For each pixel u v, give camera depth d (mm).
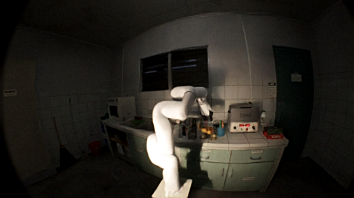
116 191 754
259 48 1075
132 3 868
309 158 746
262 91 1127
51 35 532
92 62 1553
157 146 410
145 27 1519
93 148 1319
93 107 1641
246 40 1108
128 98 1602
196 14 1276
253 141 722
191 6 1089
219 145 784
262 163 661
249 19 1050
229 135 922
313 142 774
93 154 1332
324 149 500
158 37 1563
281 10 739
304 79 856
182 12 1223
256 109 856
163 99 1621
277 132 669
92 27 1027
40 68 490
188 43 1405
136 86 1802
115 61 2013
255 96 1168
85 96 1452
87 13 696
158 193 425
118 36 1595
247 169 713
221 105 1336
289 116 1002
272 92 1073
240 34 1140
